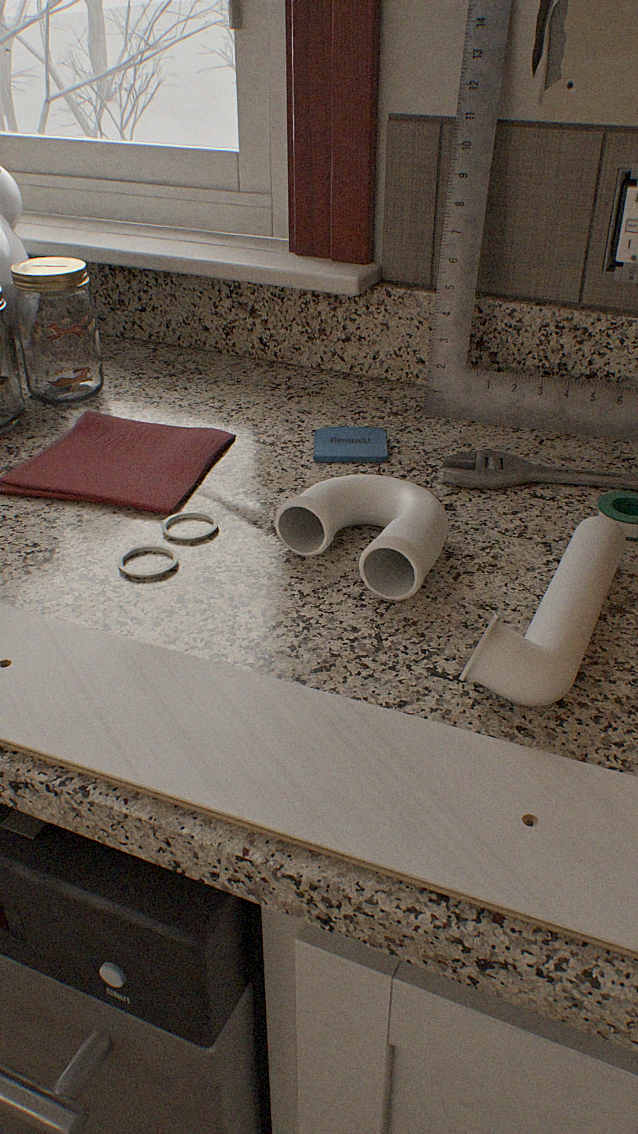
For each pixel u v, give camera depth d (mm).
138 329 1141
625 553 714
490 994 431
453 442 891
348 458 848
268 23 976
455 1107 520
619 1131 456
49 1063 647
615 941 413
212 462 847
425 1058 495
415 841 461
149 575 677
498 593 665
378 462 850
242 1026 576
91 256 1059
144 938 502
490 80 842
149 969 516
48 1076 659
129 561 700
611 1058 439
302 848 465
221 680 569
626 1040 407
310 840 461
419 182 928
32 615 627
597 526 676
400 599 651
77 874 523
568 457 864
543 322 931
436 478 824
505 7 821
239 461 852
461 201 879
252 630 625
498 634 543
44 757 515
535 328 938
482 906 434
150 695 556
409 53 882
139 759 509
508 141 876
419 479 822
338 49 889
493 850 456
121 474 812
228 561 701
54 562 698
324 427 921
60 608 646
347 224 969
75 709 545
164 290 1098
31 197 1204
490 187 903
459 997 465
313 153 956
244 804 481
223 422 930
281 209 1069
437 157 910
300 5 892
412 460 856
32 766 513
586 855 454
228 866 469
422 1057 496
